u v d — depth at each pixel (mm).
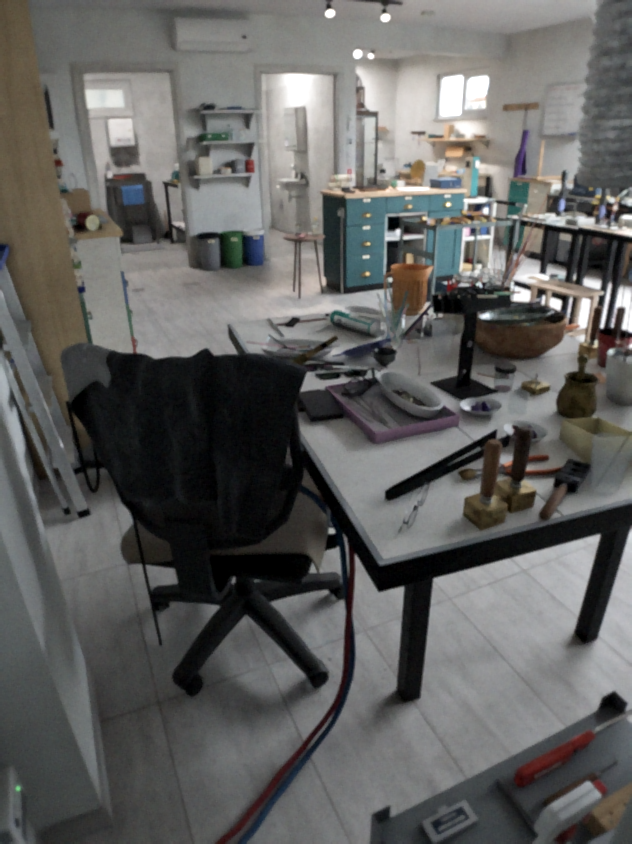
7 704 966
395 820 864
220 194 6413
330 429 1242
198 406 1020
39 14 5050
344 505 985
